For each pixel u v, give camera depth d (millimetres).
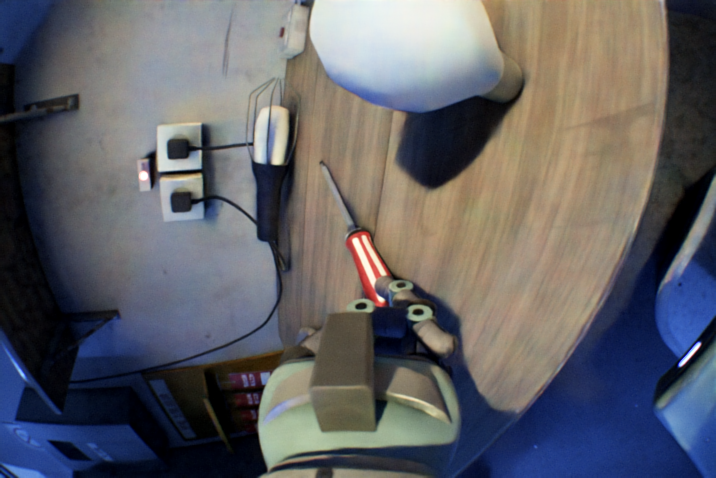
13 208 260
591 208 91
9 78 182
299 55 400
